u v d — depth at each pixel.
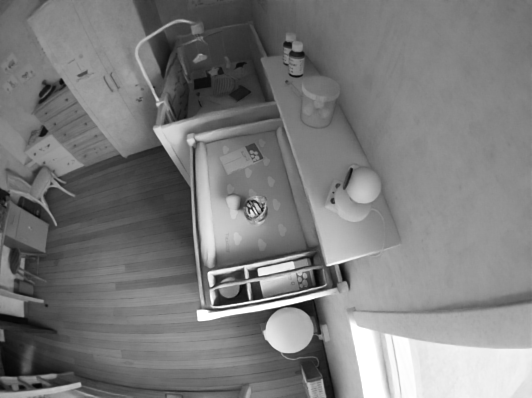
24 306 1.406
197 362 1.417
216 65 2.001
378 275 0.528
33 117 1.582
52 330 1.348
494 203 0.175
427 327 0.309
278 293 0.749
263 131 1.115
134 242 1.826
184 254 1.780
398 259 0.425
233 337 1.507
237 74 1.799
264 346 1.476
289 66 0.593
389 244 0.406
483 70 0.137
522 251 0.132
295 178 0.934
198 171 0.964
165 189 2.041
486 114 0.158
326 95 0.431
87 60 1.067
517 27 0.060
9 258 1.366
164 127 1.061
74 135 1.752
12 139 1.497
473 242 0.217
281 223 0.890
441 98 0.224
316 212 0.438
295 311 1.202
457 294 0.248
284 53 0.611
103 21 0.862
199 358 1.431
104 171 2.183
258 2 1.207
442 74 0.204
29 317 1.404
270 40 1.201
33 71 1.110
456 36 0.150
